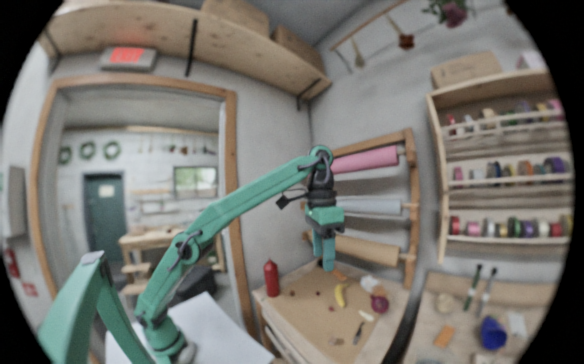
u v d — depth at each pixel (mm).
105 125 1368
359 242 605
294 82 873
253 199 233
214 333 376
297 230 980
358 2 506
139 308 203
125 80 358
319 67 815
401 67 501
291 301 591
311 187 252
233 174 704
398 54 489
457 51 245
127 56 319
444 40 270
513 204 171
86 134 1154
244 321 669
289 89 950
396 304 440
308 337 380
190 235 212
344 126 868
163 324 252
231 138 701
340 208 218
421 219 525
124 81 355
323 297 596
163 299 216
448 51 280
